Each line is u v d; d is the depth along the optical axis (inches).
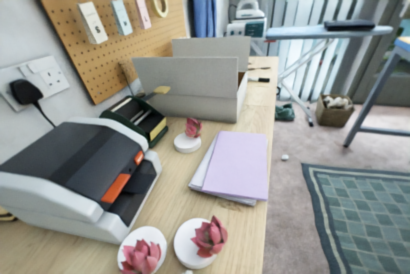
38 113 18.13
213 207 13.42
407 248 40.06
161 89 18.76
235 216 12.75
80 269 10.94
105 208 10.59
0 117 15.56
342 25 55.94
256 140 17.60
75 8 19.26
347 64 74.59
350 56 72.54
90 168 10.68
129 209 11.99
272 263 39.92
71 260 11.37
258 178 14.04
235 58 16.53
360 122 59.05
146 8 29.42
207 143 19.29
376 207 47.75
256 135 18.21
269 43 84.67
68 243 12.21
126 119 17.51
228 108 20.82
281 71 85.47
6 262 11.58
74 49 19.77
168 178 15.93
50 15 17.25
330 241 42.33
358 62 74.32
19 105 16.37
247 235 11.72
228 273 10.21
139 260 8.92
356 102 88.35
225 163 15.55
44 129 18.83
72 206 9.28
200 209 13.40
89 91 22.15
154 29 32.11
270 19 77.05
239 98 21.09
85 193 9.84
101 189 10.43
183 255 10.50
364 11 63.14
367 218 45.74
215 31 57.69
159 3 32.37
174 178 15.88
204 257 9.76
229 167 15.16
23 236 12.84
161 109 23.89
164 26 34.80
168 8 35.18
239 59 25.53
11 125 16.32
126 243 11.26
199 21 45.27
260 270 10.20
